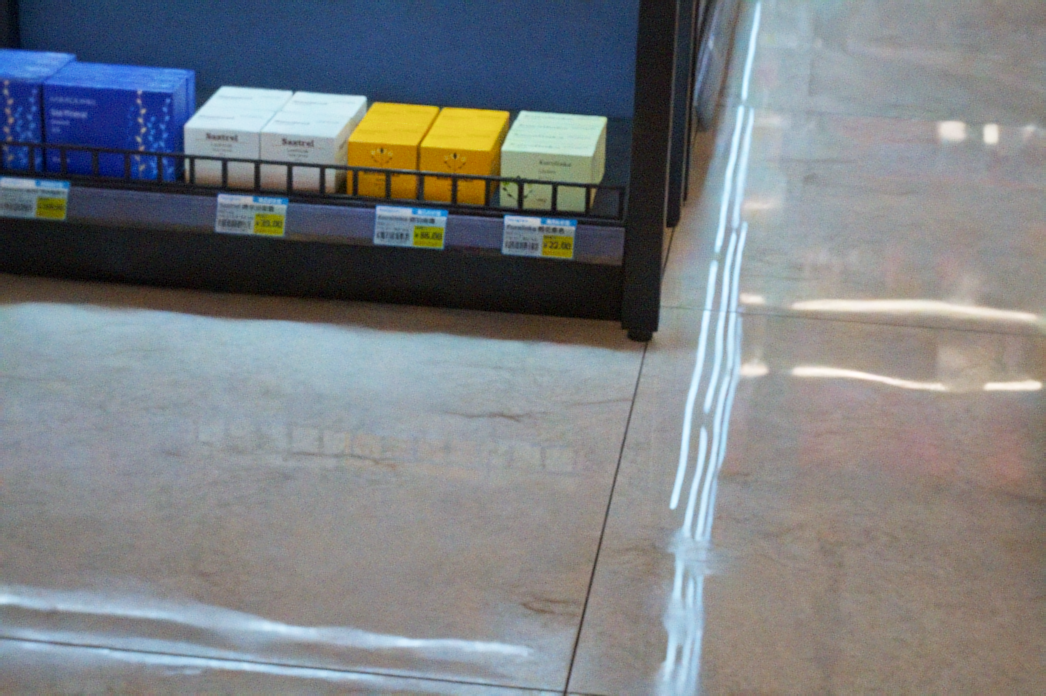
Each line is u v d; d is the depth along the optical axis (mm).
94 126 2288
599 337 2277
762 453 2027
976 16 3663
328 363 2186
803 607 1758
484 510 1897
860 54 3400
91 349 2196
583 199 2252
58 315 2277
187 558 1796
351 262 2321
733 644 1699
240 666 1642
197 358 2185
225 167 2266
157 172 2276
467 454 2001
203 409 2072
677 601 1760
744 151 2904
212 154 2283
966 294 2435
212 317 2288
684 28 2510
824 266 2502
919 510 1929
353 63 2602
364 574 1782
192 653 1657
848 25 3572
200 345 2217
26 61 2352
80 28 2628
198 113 2321
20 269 2370
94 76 2308
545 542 1846
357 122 2363
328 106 2363
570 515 1894
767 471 1991
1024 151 2952
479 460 1990
